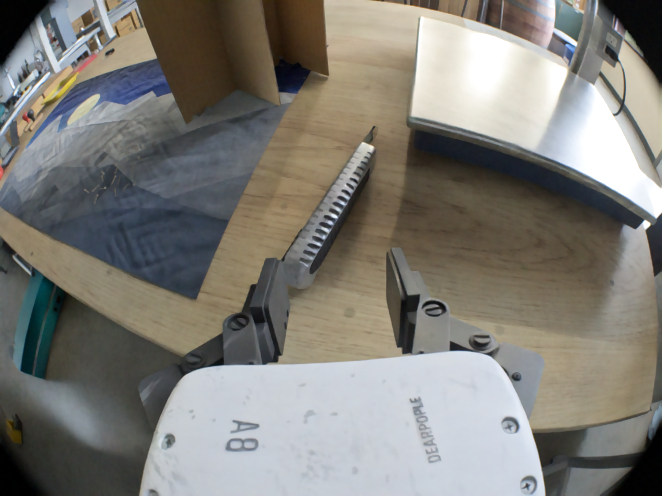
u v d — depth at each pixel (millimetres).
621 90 1765
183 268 247
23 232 295
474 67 281
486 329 210
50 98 541
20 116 871
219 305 232
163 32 220
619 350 180
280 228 259
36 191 330
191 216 271
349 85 349
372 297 229
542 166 223
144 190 292
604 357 181
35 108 901
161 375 97
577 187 231
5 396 859
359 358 209
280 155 297
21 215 312
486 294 223
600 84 2066
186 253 253
